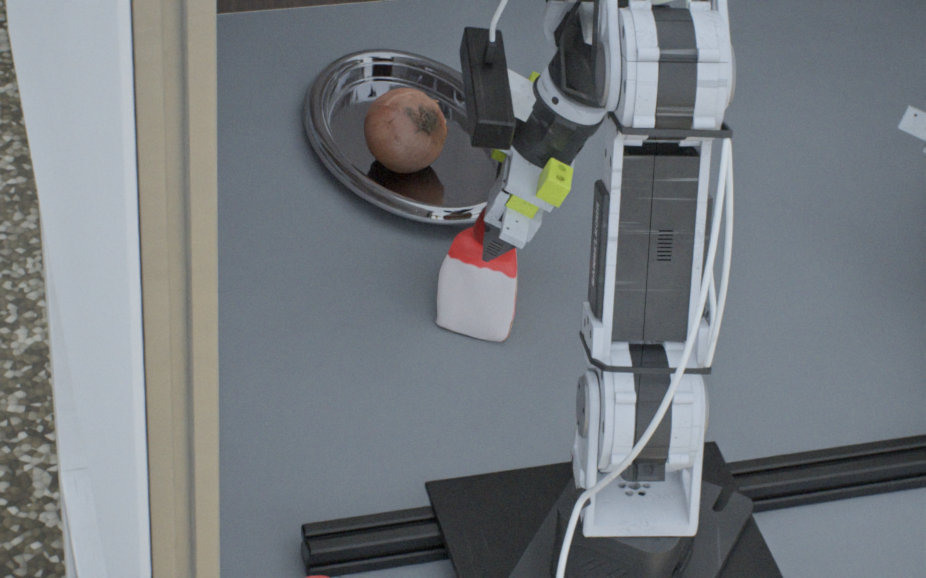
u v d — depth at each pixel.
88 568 2.235
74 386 1.643
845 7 2.192
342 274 1.796
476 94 1.605
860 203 1.931
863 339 1.782
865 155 1.990
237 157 1.912
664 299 1.395
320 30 2.083
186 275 1.103
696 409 1.389
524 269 1.820
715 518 1.541
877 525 1.613
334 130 1.954
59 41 1.378
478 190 1.900
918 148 2.005
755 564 1.522
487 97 1.604
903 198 1.942
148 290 1.091
